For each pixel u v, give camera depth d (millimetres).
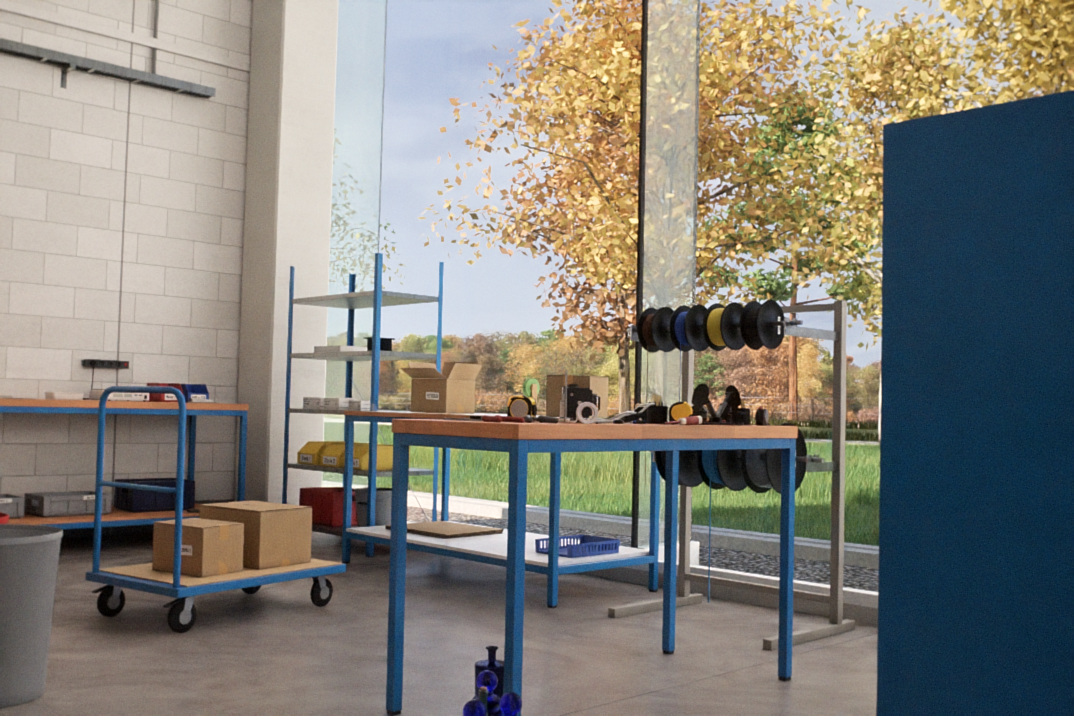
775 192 21416
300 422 7447
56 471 6769
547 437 2840
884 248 1998
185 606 4132
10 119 6603
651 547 5353
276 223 7343
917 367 1940
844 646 4179
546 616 4654
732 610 4894
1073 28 20709
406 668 3672
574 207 33733
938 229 1923
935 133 1936
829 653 4051
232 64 7614
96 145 6974
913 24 29882
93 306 6948
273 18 7492
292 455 7399
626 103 20939
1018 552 1794
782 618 3631
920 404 1933
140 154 7179
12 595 3068
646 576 5541
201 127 7487
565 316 33401
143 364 7176
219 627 4252
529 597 5111
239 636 4100
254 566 4540
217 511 4689
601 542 5188
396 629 3117
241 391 7561
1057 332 1765
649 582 5352
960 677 1855
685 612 4820
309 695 3299
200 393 7074
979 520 1845
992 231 1852
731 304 4403
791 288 42990
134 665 3606
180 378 7356
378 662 3747
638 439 3099
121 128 7091
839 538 4426
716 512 10082
